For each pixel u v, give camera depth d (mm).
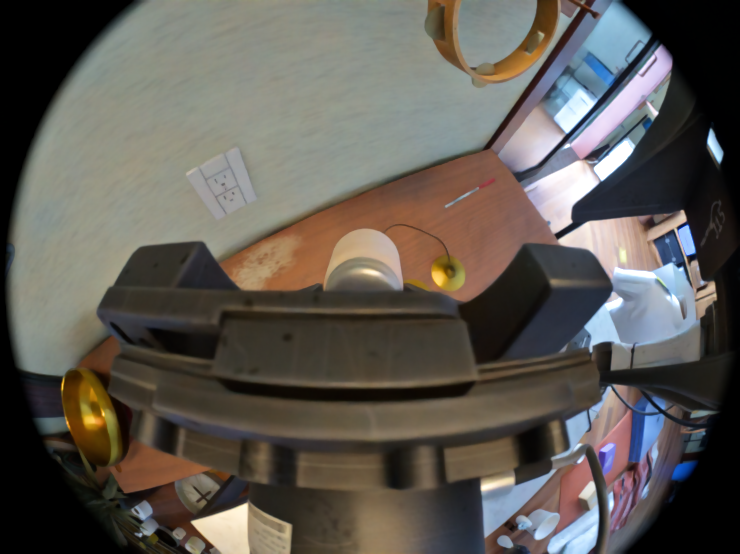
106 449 227
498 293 51
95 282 237
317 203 484
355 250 148
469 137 540
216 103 186
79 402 227
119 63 70
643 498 903
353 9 157
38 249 103
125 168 165
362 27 184
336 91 261
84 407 236
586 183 1675
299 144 316
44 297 143
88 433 212
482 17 203
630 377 53
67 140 76
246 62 164
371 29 190
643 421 1024
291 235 457
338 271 130
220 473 789
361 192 539
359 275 125
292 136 295
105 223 191
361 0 148
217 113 198
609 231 1575
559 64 325
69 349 257
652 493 932
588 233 1494
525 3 172
